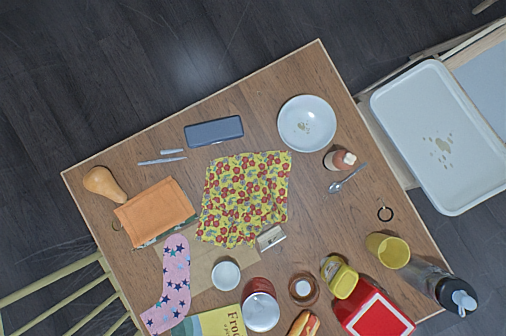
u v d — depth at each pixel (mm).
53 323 1525
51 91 1575
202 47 1589
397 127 838
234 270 779
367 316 677
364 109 1258
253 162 815
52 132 1566
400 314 677
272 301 702
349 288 667
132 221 804
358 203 818
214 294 806
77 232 1544
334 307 752
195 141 787
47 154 1561
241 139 825
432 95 842
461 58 857
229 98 830
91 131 1567
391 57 1590
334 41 1593
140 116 1571
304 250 812
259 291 708
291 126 816
